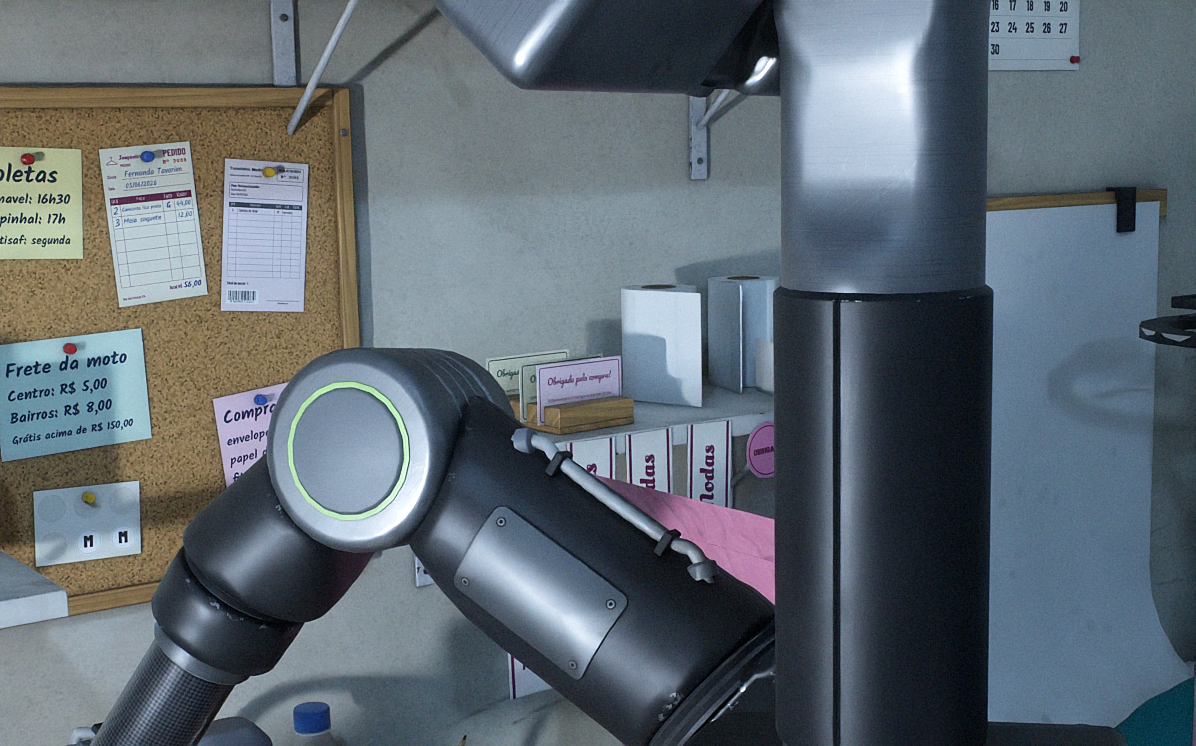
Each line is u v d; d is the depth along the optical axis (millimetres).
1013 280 1947
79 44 1301
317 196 1426
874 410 474
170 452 1373
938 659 486
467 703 1583
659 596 682
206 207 1368
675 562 695
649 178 1644
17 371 1290
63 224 1300
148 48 1334
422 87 1484
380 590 1513
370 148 1460
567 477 717
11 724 1327
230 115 1372
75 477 1328
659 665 672
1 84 1270
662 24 454
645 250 1650
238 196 1382
